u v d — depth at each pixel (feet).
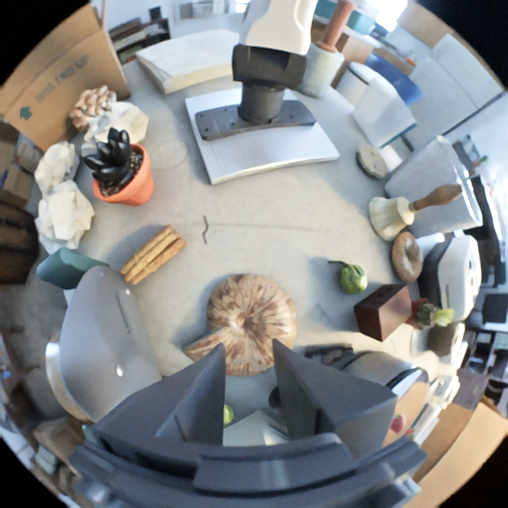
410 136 3.831
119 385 0.307
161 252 0.601
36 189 2.518
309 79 0.704
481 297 3.848
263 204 0.722
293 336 0.650
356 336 0.715
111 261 0.624
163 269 0.651
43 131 0.333
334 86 2.501
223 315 0.611
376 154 0.780
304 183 0.756
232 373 0.607
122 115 0.469
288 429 0.185
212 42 0.749
